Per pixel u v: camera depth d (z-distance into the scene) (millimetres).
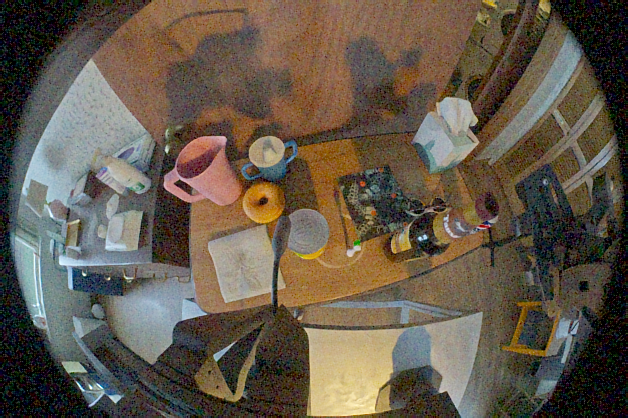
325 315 1016
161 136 342
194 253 388
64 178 367
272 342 58
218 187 353
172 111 305
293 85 381
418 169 461
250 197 395
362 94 467
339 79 401
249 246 385
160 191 474
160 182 479
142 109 255
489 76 723
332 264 379
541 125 661
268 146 381
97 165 475
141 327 889
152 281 1061
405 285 1064
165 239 469
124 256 374
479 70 1091
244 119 420
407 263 373
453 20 241
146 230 408
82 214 430
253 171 466
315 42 292
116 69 144
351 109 513
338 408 295
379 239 396
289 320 86
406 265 372
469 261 1086
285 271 375
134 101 228
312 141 595
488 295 961
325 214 420
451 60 382
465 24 244
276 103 412
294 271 375
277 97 397
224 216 422
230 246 381
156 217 438
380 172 455
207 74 274
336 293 356
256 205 391
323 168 464
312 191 442
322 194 438
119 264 364
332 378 340
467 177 1352
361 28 277
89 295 827
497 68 623
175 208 556
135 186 410
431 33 292
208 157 383
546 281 66
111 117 349
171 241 498
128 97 211
